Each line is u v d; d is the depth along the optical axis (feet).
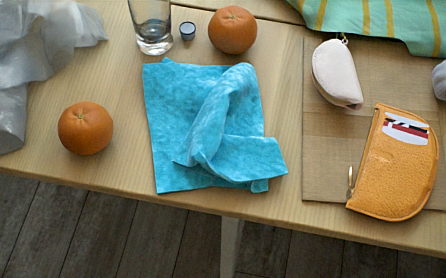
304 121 2.288
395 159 2.157
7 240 4.546
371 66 2.426
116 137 2.255
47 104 2.323
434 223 2.103
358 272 4.469
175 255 4.510
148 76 2.338
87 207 4.694
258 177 2.110
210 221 4.653
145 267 4.459
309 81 2.383
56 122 2.283
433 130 2.278
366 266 4.494
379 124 2.245
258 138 2.181
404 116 2.279
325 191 2.141
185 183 2.141
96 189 2.183
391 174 2.128
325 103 2.331
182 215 4.674
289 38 2.508
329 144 2.239
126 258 4.492
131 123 2.287
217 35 2.352
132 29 2.517
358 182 2.124
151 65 2.364
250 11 2.579
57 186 4.781
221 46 2.372
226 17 2.348
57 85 2.369
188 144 2.177
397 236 2.076
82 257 4.490
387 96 2.353
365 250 4.557
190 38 2.480
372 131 2.235
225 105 2.143
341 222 2.099
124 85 2.374
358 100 2.204
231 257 2.930
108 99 2.340
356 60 2.440
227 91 2.169
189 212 4.688
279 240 4.585
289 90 2.375
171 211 4.690
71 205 4.701
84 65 2.420
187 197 2.136
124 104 2.329
